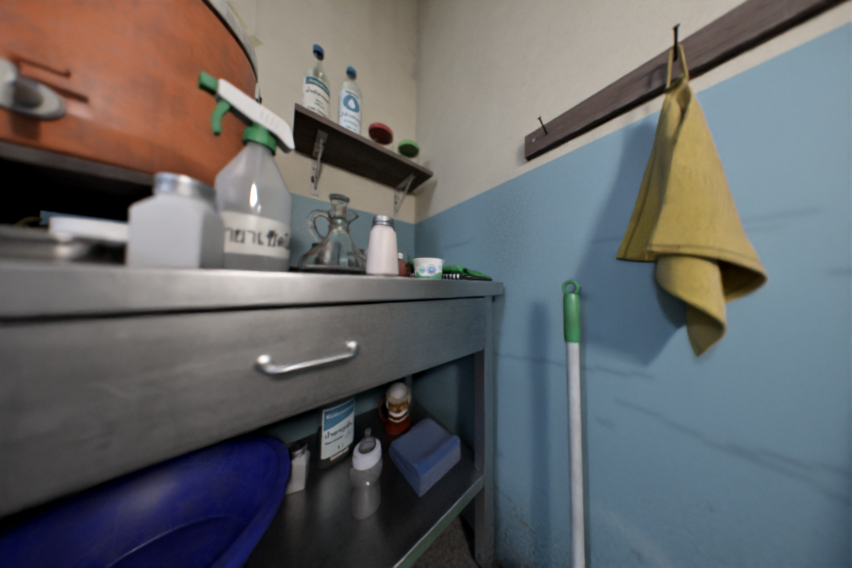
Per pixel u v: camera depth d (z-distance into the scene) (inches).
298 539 14.79
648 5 13.84
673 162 10.83
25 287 5.31
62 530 12.30
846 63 8.82
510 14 22.71
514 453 20.31
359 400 30.08
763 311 10.11
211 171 13.11
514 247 21.20
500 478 21.45
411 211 37.53
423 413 29.54
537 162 19.59
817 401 9.02
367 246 31.69
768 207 10.11
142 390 6.78
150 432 6.86
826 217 9.02
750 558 10.13
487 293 19.21
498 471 21.68
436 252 32.02
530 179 20.09
